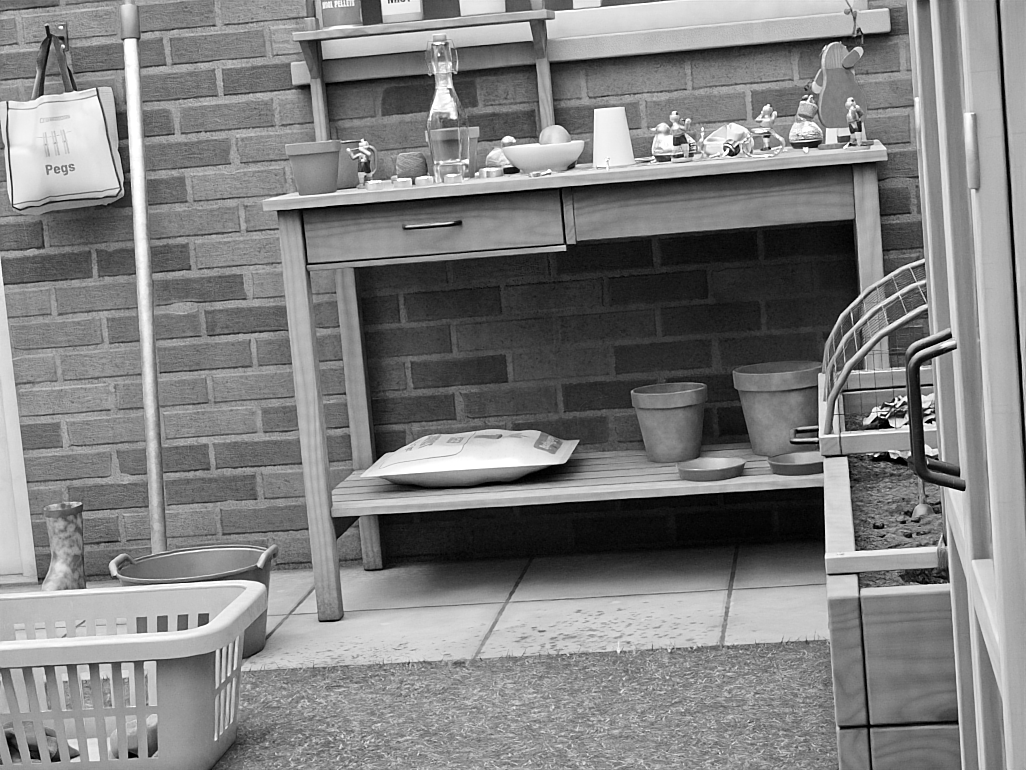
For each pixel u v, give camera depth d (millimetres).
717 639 4148
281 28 4954
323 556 4544
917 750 2472
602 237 4399
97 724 3531
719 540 4988
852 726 2490
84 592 3829
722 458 4592
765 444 4701
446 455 4625
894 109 4814
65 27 5011
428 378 5020
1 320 5198
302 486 5090
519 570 4897
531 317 4972
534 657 4120
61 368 5122
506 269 4965
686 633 4213
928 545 2853
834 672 2473
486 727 3706
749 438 4949
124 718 3523
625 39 4830
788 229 4876
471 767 3492
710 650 4075
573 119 4902
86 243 5075
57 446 5149
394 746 3643
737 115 4857
